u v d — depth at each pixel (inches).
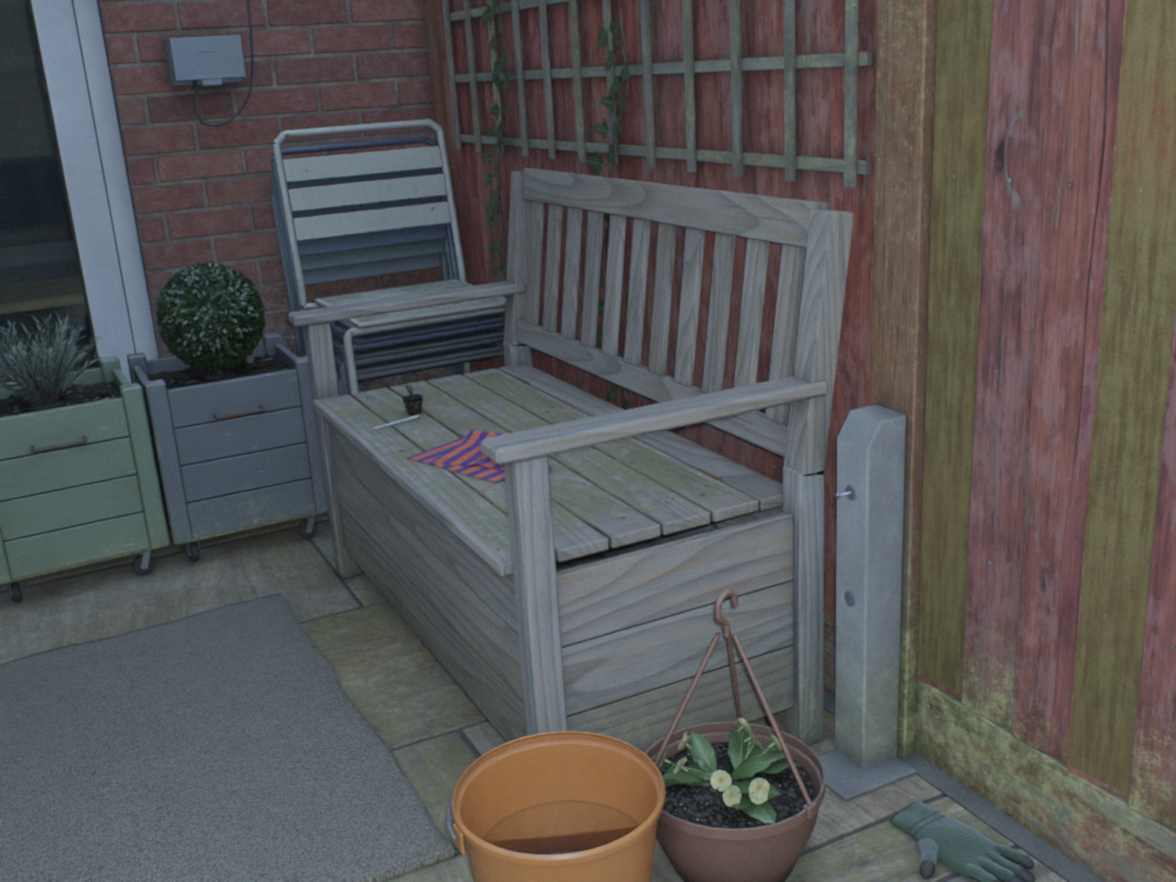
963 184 63.79
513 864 56.14
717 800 65.44
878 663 73.88
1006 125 60.21
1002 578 66.87
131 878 69.60
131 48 116.69
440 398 101.95
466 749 81.15
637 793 63.45
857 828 70.47
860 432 70.05
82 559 109.19
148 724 86.41
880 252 69.26
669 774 66.57
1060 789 65.57
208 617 102.82
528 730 70.02
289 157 126.13
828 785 74.34
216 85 121.10
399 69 129.12
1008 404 63.91
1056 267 59.02
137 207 120.60
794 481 73.40
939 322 67.16
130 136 118.58
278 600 105.33
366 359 112.31
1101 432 58.32
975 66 61.57
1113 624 60.20
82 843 73.13
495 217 123.41
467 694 82.23
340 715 85.59
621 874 57.21
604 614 69.39
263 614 102.73
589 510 74.38
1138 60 52.68
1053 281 59.34
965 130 62.93
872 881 65.83
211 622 101.90
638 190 89.44
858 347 74.54
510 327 111.70
